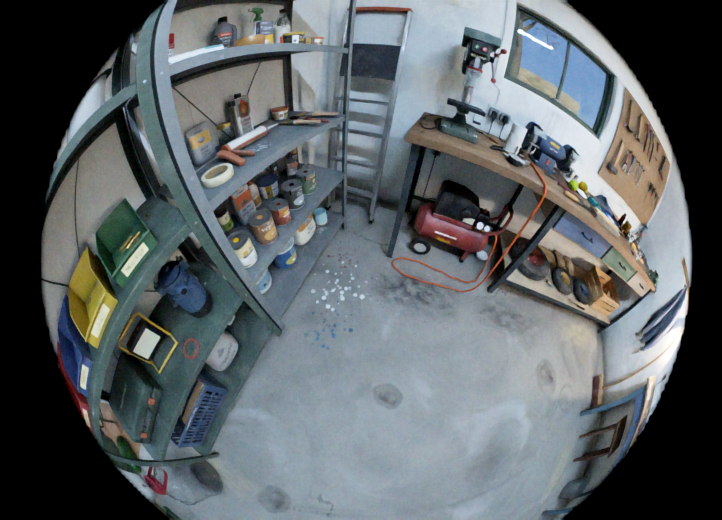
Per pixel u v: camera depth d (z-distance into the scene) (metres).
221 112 0.602
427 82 0.984
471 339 1.121
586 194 0.828
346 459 0.684
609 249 0.637
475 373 0.987
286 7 0.434
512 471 0.535
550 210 0.818
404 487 0.579
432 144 0.760
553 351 1.034
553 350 1.039
